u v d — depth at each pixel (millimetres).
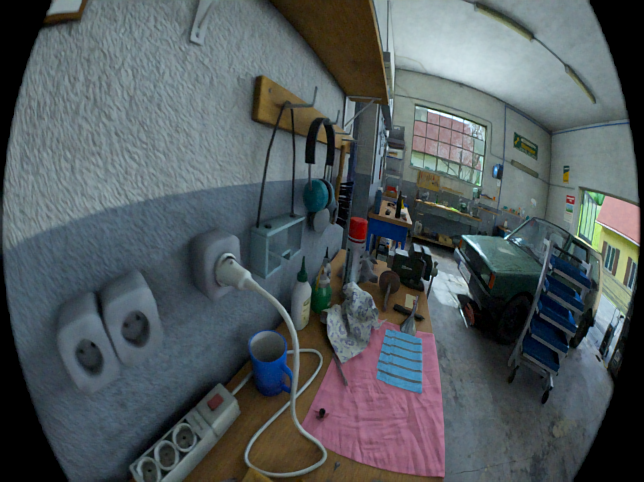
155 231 181
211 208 271
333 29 354
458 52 2658
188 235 235
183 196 218
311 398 340
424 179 4708
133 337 128
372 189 2232
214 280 239
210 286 233
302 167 537
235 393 294
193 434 186
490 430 672
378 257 2716
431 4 1870
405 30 2809
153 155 163
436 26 2306
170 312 210
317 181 486
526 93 2146
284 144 434
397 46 3444
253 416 279
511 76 2131
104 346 80
